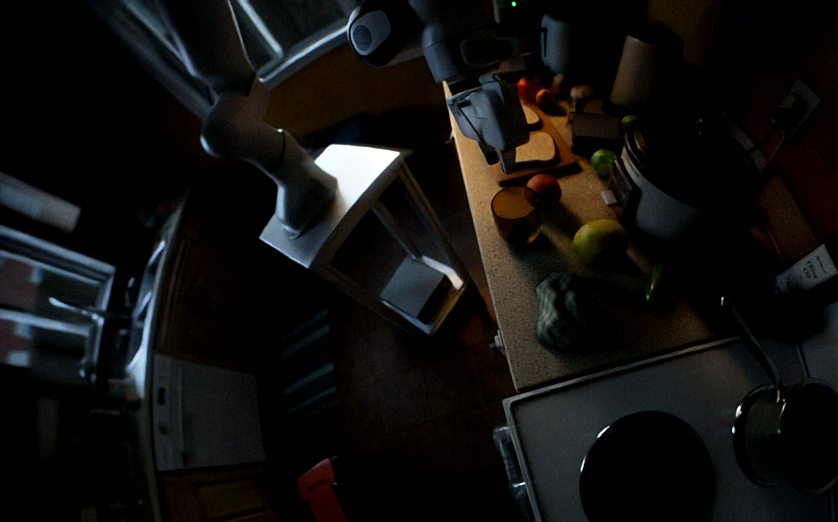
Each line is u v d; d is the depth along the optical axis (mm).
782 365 426
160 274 528
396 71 791
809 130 227
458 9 103
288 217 446
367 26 97
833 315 324
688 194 291
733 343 431
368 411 1375
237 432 1081
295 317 1421
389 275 1412
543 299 418
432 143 1416
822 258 280
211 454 872
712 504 419
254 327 1300
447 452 1352
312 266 505
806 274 323
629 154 304
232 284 1086
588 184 451
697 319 433
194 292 789
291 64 433
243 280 1181
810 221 337
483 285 1389
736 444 419
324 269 548
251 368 1260
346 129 942
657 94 363
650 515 409
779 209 381
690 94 401
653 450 426
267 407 1403
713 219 320
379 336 1394
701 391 429
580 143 424
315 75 574
